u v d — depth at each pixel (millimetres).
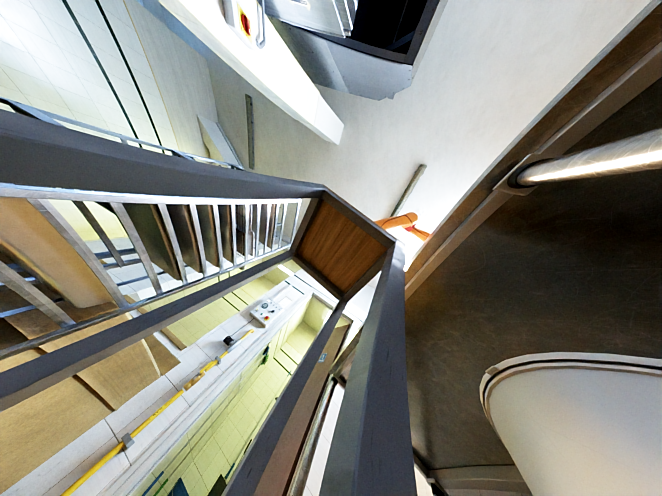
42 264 598
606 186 380
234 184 251
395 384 125
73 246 596
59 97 2475
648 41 337
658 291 410
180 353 1439
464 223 463
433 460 918
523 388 271
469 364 634
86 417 1075
